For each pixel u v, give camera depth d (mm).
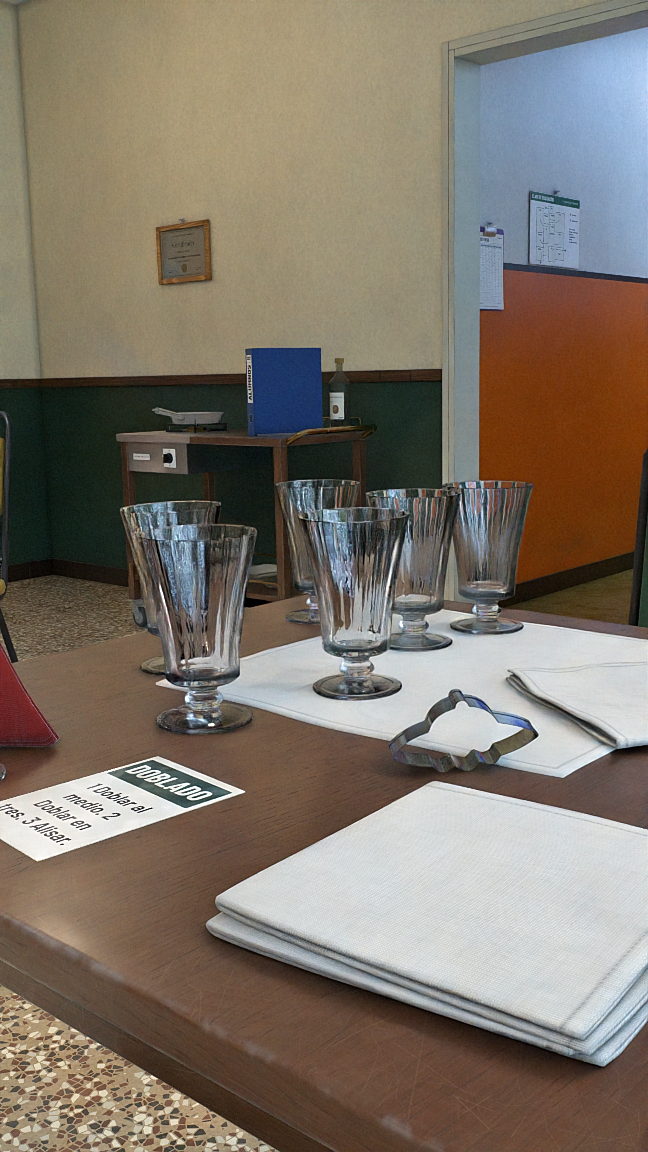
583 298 5184
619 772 757
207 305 4955
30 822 690
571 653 1073
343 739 838
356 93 4257
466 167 4070
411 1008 481
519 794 722
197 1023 477
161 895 591
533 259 4822
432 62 4019
